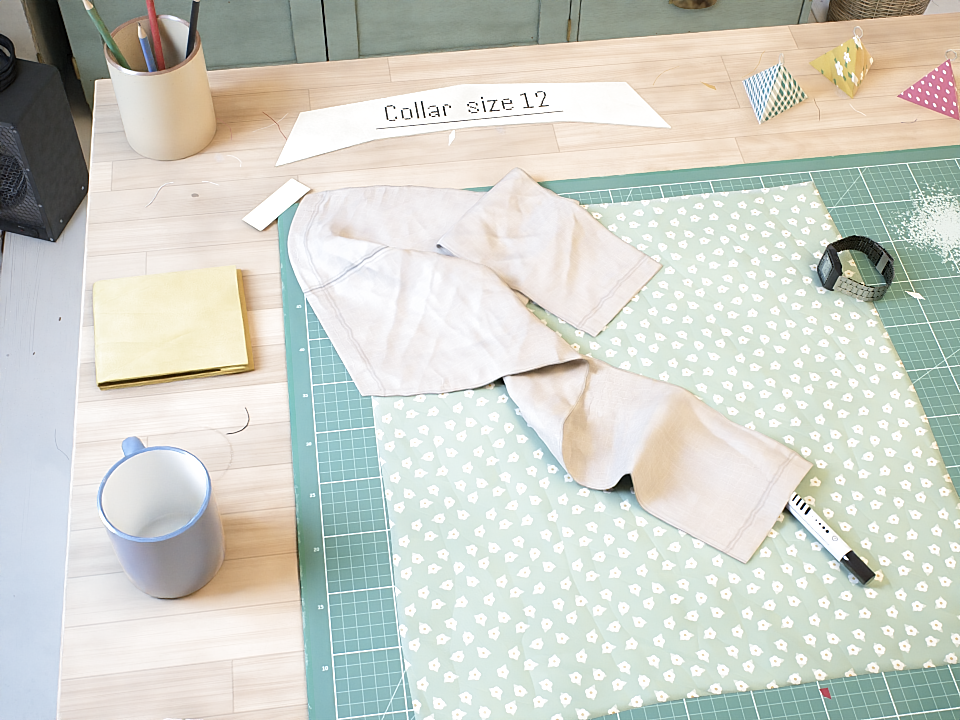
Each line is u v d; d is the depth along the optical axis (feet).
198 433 3.582
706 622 3.237
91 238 4.024
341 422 3.597
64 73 9.028
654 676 3.148
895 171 4.233
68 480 7.037
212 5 8.112
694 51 4.610
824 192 4.170
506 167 4.238
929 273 3.961
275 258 3.982
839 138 4.342
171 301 3.817
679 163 4.259
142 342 3.721
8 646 6.440
